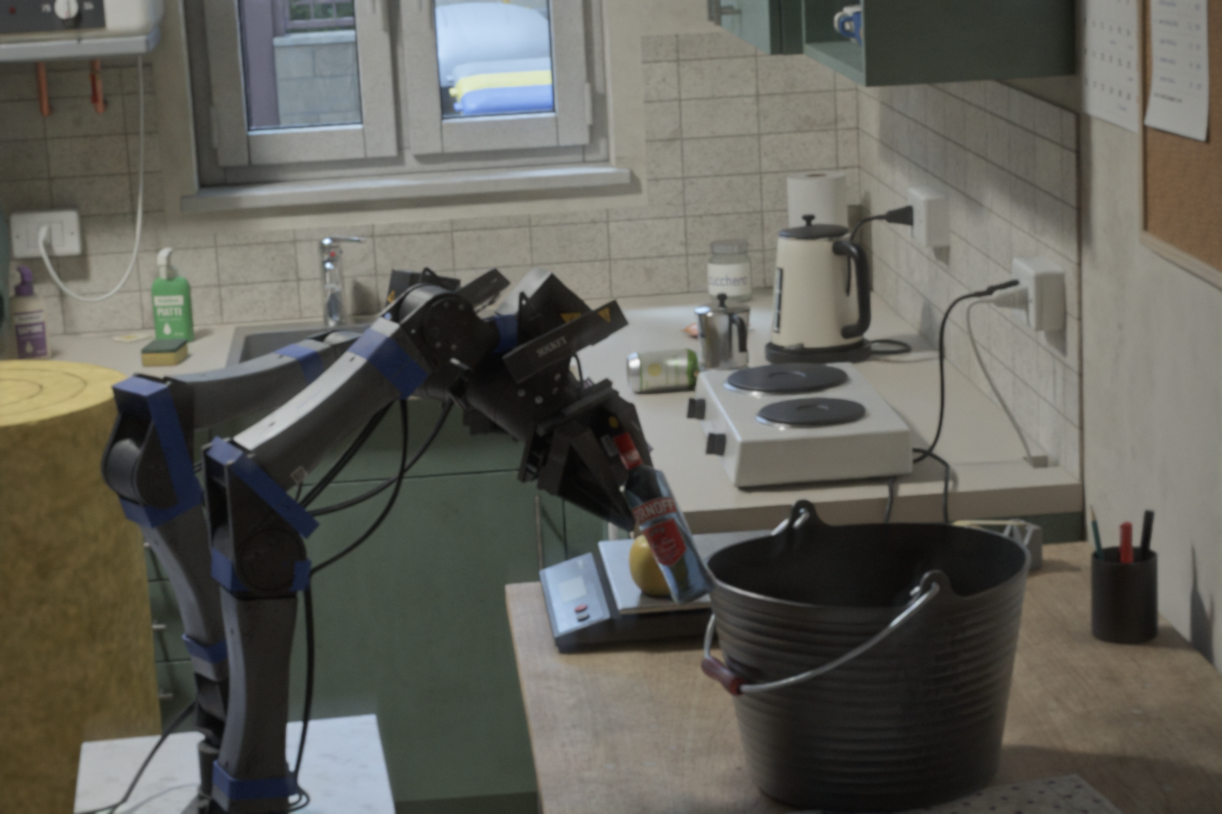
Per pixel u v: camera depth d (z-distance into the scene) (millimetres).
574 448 2263
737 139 5060
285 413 2271
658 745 2828
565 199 5064
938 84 4308
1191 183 2958
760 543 2790
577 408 2280
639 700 2975
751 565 2781
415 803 4758
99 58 4661
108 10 4623
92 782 2817
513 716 4670
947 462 3680
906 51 3437
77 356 4810
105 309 5027
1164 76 3030
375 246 5045
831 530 2821
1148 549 3100
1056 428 3678
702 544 3396
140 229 4932
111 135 4956
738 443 3598
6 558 3847
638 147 5054
